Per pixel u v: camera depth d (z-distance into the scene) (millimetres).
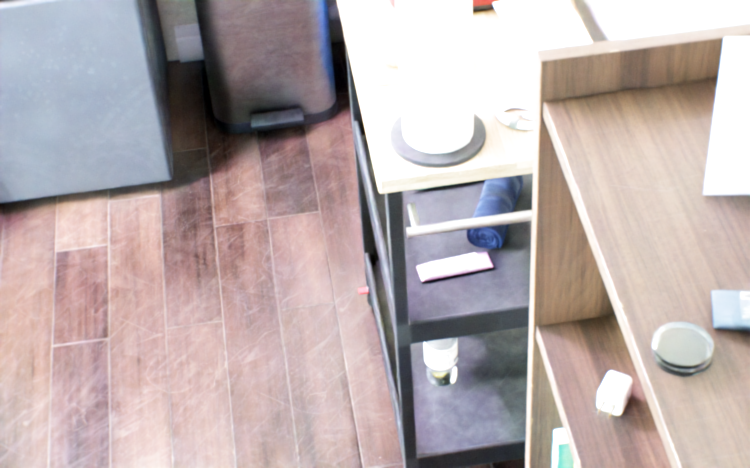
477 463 2675
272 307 3186
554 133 1404
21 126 3282
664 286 1240
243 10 3397
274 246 3331
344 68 3824
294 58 3512
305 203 3435
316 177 3503
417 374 2835
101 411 2989
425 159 2154
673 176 1344
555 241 1575
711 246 1273
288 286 3232
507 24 2341
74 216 3444
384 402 2969
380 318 2900
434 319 2396
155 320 3175
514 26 2305
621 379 1554
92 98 3259
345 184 3479
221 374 3048
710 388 1154
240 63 3499
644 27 2117
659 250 1273
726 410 1136
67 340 3144
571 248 1586
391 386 2767
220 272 3277
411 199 2676
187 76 3834
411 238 2598
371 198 2626
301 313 3168
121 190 3505
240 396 3001
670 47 1416
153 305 3210
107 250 3350
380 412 2950
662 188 1333
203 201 3460
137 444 2920
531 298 1647
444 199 2671
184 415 2970
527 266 2530
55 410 2998
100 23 3127
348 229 3361
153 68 3301
